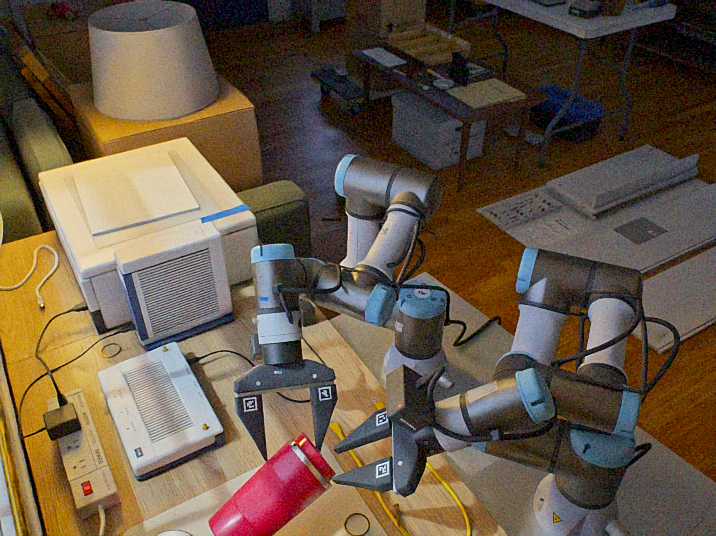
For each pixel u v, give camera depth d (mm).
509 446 951
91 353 1254
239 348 1263
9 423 921
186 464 1055
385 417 870
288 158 3446
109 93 1848
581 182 3106
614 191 2937
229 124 1936
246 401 901
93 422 1116
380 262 980
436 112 3265
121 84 1818
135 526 965
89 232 1297
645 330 861
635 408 793
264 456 905
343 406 1148
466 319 1413
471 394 786
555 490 998
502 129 3706
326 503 993
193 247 1187
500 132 3676
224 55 4663
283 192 2008
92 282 1223
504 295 2554
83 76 2612
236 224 1323
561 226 2924
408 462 794
